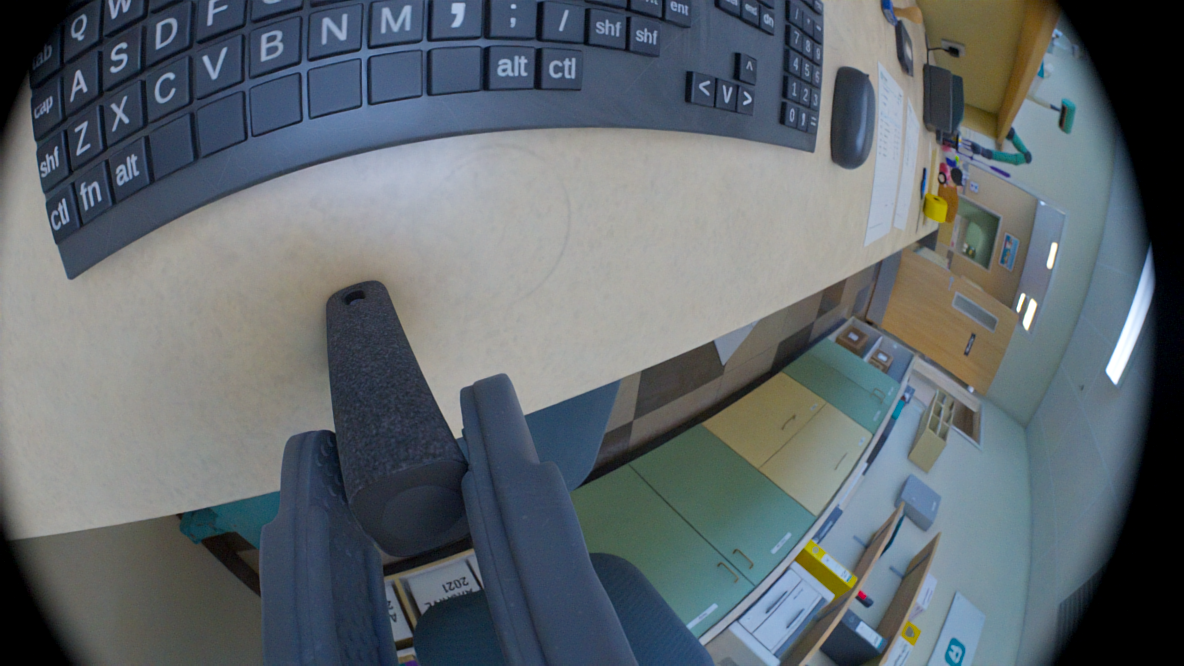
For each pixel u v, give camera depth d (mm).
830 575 1024
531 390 196
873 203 391
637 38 118
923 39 414
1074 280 963
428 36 88
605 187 166
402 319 144
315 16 63
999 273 4956
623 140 159
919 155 562
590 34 110
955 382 2605
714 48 142
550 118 127
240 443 119
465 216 139
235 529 564
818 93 194
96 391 63
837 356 2289
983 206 4975
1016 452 1511
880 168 371
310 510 58
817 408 1832
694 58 140
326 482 69
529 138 138
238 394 113
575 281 180
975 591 784
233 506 548
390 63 85
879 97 303
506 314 168
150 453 88
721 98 155
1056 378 1262
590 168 158
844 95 227
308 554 51
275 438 129
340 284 124
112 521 71
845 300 2825
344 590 56
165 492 97
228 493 121
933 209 720
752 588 1014
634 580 569
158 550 408
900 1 275
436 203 131
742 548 1171
